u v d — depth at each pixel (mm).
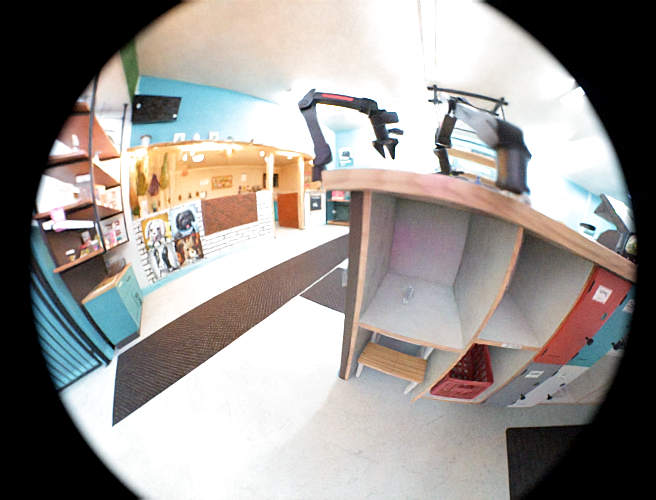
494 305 239
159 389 282
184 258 1653
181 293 1275
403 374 540
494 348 416
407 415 450
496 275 252
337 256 2388
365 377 715
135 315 545
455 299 564
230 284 1574
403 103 1802
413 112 2054
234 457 180
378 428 414
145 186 759
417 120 2374
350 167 4388
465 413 325
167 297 1142
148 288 1080
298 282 1676
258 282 1646
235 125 1586
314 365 796
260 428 378
